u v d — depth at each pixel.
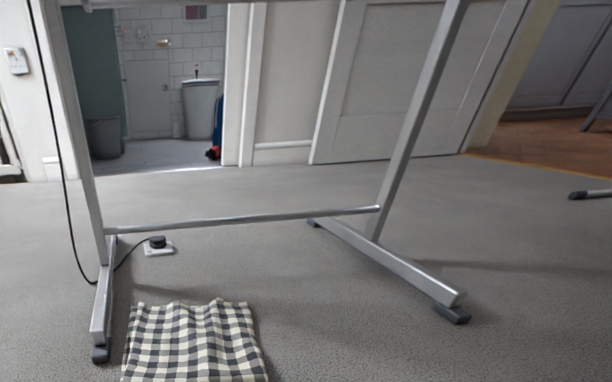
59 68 0.501
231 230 1.029
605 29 2.937
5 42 1.446
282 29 1.530
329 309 0.634
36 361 0.546
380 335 0.561
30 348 0.576
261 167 1.878
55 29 0.473
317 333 0.574
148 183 1.663
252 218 0.706
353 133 1.760
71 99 0.528
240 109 1.756
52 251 0.953
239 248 0.906
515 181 1.360
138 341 0.560
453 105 1.740
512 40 1.609
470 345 0.529
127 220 1.166
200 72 3.226
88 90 2.337
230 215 1.158
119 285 0.758
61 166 0.593
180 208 1.260
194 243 0.953
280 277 0.753
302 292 0.693
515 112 3.296
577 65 3.102
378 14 1.459
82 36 2.150
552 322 0.568
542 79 3.143
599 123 2.826
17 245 1.008
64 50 0.489
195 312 0.633
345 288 0.698
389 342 0.544
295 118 1.775
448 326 0.573
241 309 0.621
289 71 1.637
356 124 1.733
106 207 1.322
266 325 0.600
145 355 0.532
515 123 3.124
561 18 2.852
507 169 1.548
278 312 0.634
